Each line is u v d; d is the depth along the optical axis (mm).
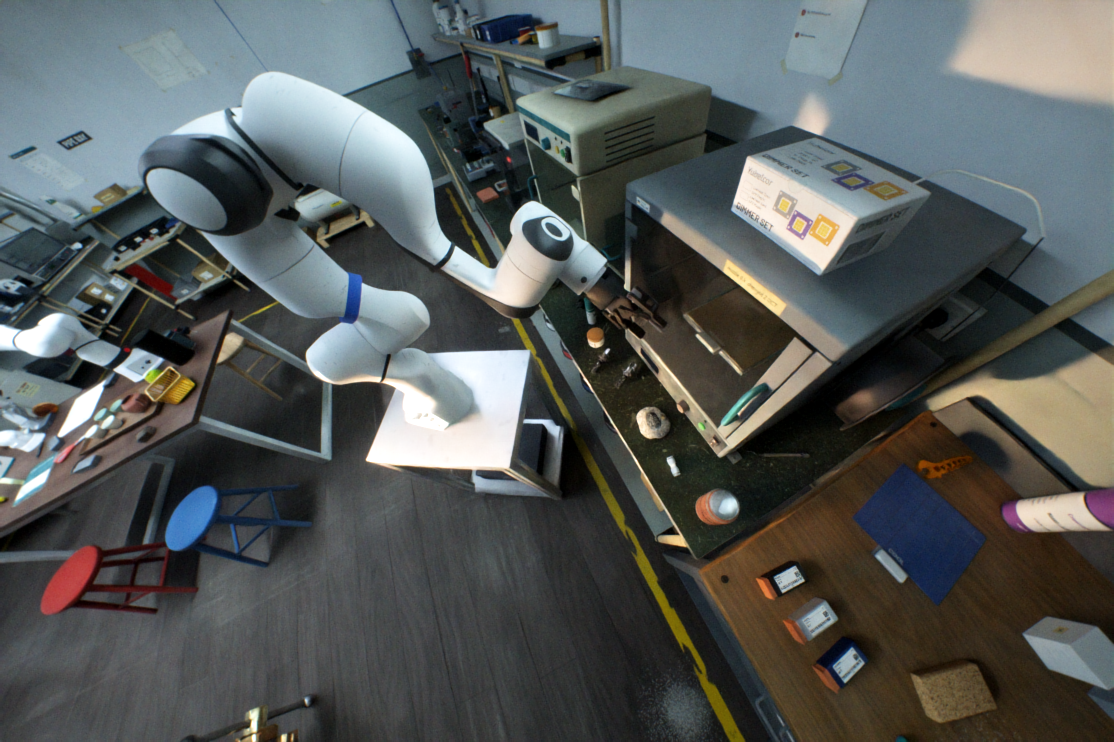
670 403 764
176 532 1138
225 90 2127
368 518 1503
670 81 670
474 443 789
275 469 1746
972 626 434
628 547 1269
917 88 430
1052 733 352
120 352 1202
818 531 554
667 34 812
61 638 1373
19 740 1152
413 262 2687
